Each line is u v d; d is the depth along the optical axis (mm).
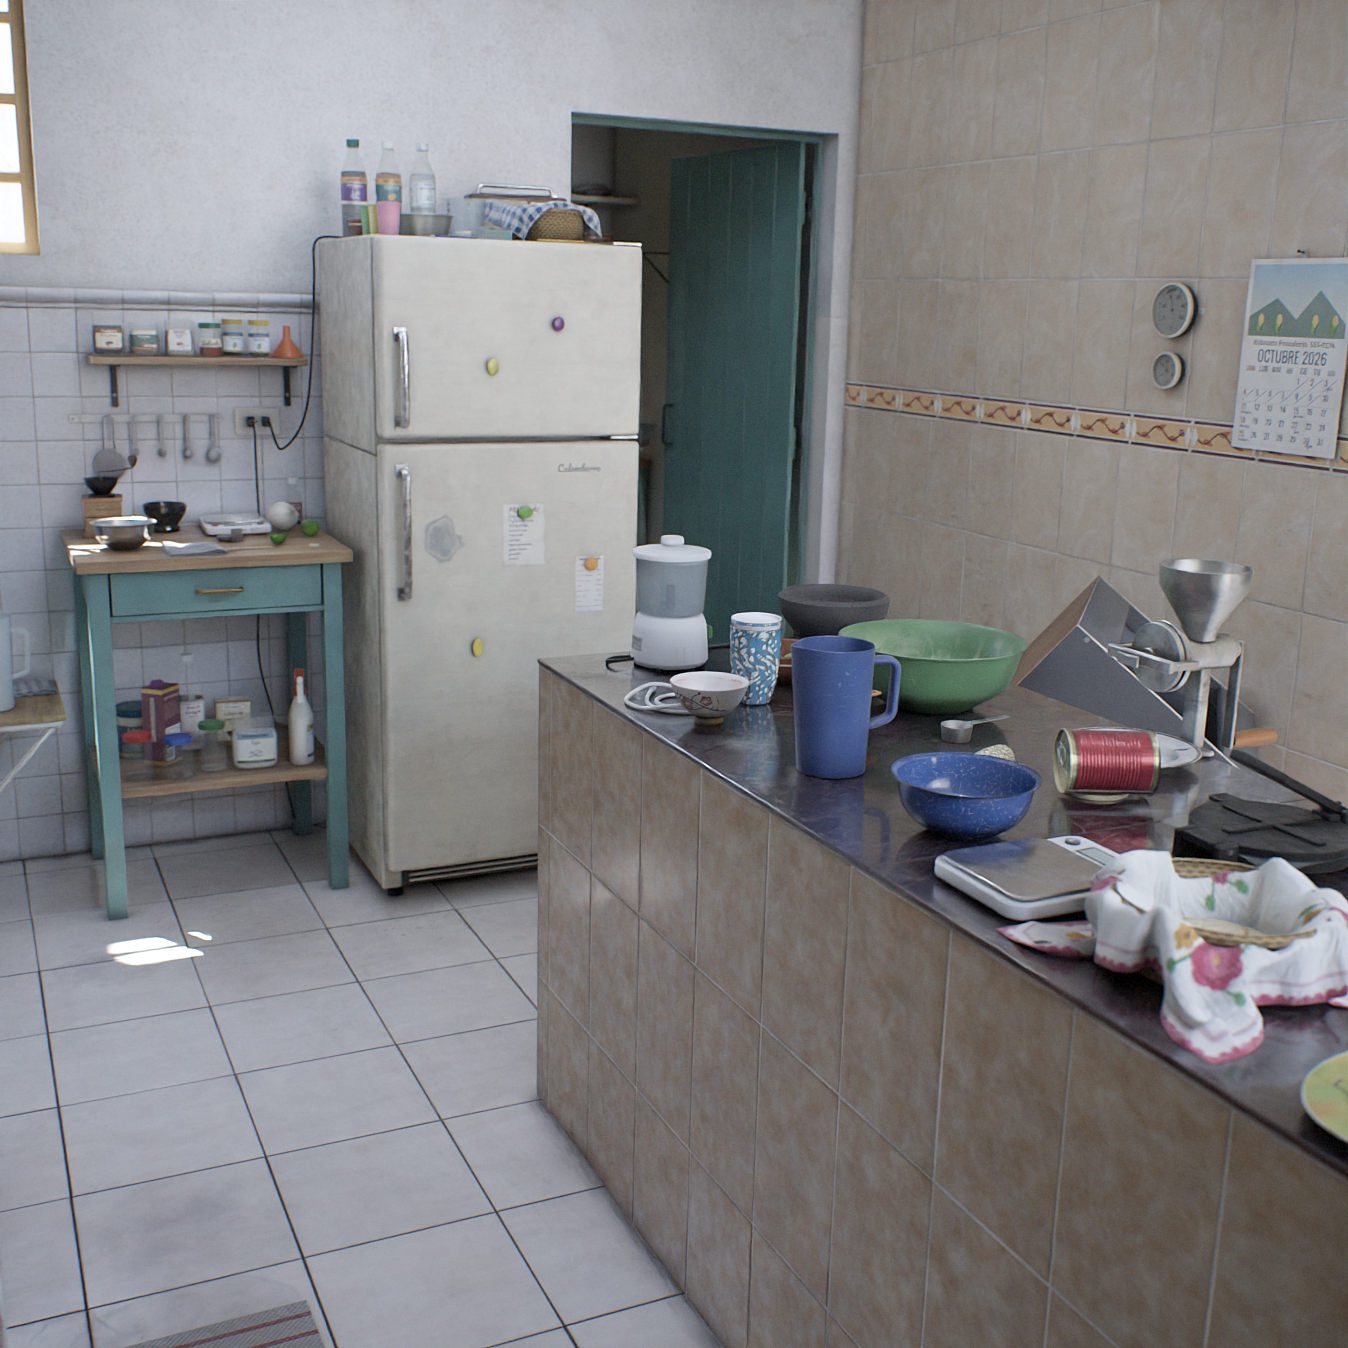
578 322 3600
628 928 2415
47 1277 2324
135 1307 2261
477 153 4130
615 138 6223
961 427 4237
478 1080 2944
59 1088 2872
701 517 5438
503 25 4085
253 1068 2966
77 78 3679
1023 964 1490
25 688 3801
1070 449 3830
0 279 3702
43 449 3819
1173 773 2125
